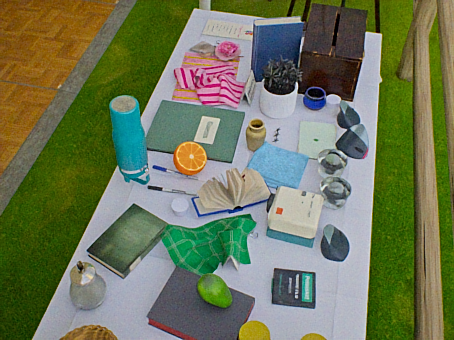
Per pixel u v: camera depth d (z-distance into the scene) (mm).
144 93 3039
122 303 1358
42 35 3391
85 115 2919
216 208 1538
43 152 2729
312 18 1912
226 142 1721
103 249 1429
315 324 1329
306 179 1647
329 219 1546
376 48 2109
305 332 1315
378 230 2440
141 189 1609
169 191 1597
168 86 1932
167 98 1888
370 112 1857
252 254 1462
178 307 1310
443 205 2530
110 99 3010
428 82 2577
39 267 2281
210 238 1449
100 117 2910
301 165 1670
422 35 2842
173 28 3487
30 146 2741
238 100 1876
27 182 2594
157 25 3507
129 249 1431
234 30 2169
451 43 2088
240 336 1178
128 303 1359
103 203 1571
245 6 3678
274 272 1405
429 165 2213
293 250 1473
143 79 3133
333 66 1802
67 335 1226
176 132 1748
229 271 1426
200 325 1279
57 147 2754
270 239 1496
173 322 1283
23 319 2122
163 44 3368
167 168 1667
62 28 3446
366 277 1421
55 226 2424
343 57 1768
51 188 2572
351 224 1536
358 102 1891
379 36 2164
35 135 2794
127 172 1547
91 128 2831
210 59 2037
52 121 2872
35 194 2546
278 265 1441
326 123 1807
